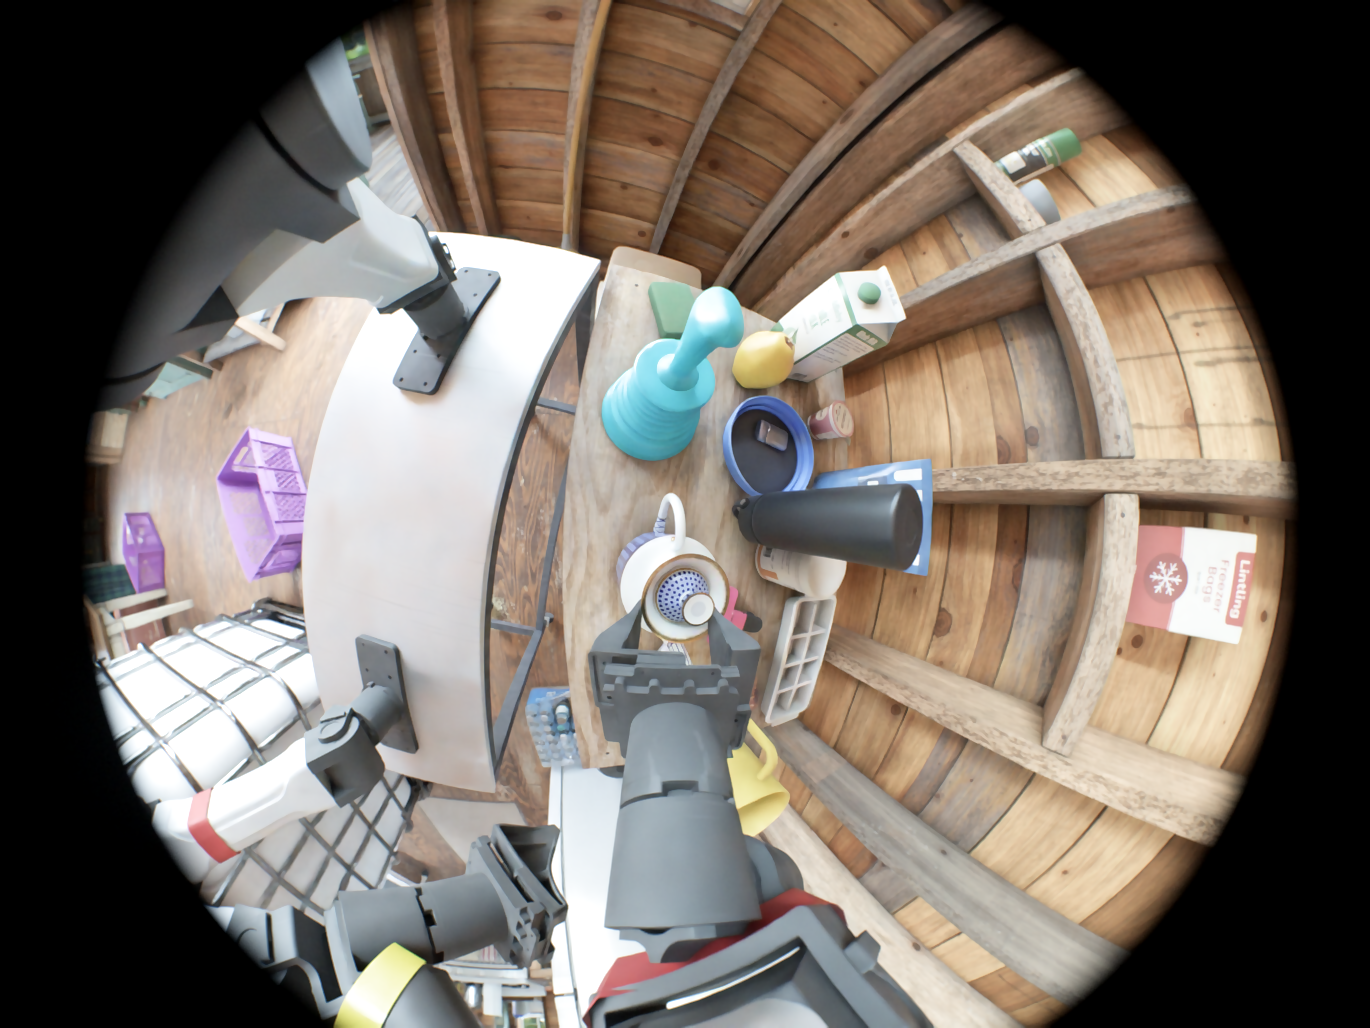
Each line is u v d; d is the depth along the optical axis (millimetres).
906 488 150
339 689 141
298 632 346
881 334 247
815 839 476
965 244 192
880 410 530
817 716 653
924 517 273
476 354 206
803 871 370
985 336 246
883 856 220
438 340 172
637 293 300
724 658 160
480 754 231
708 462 369
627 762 97
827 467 469
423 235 62
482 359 210
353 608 163
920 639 419
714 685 132
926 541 271
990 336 237
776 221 568
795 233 585
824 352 310
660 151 353
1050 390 163
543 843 120
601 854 511
